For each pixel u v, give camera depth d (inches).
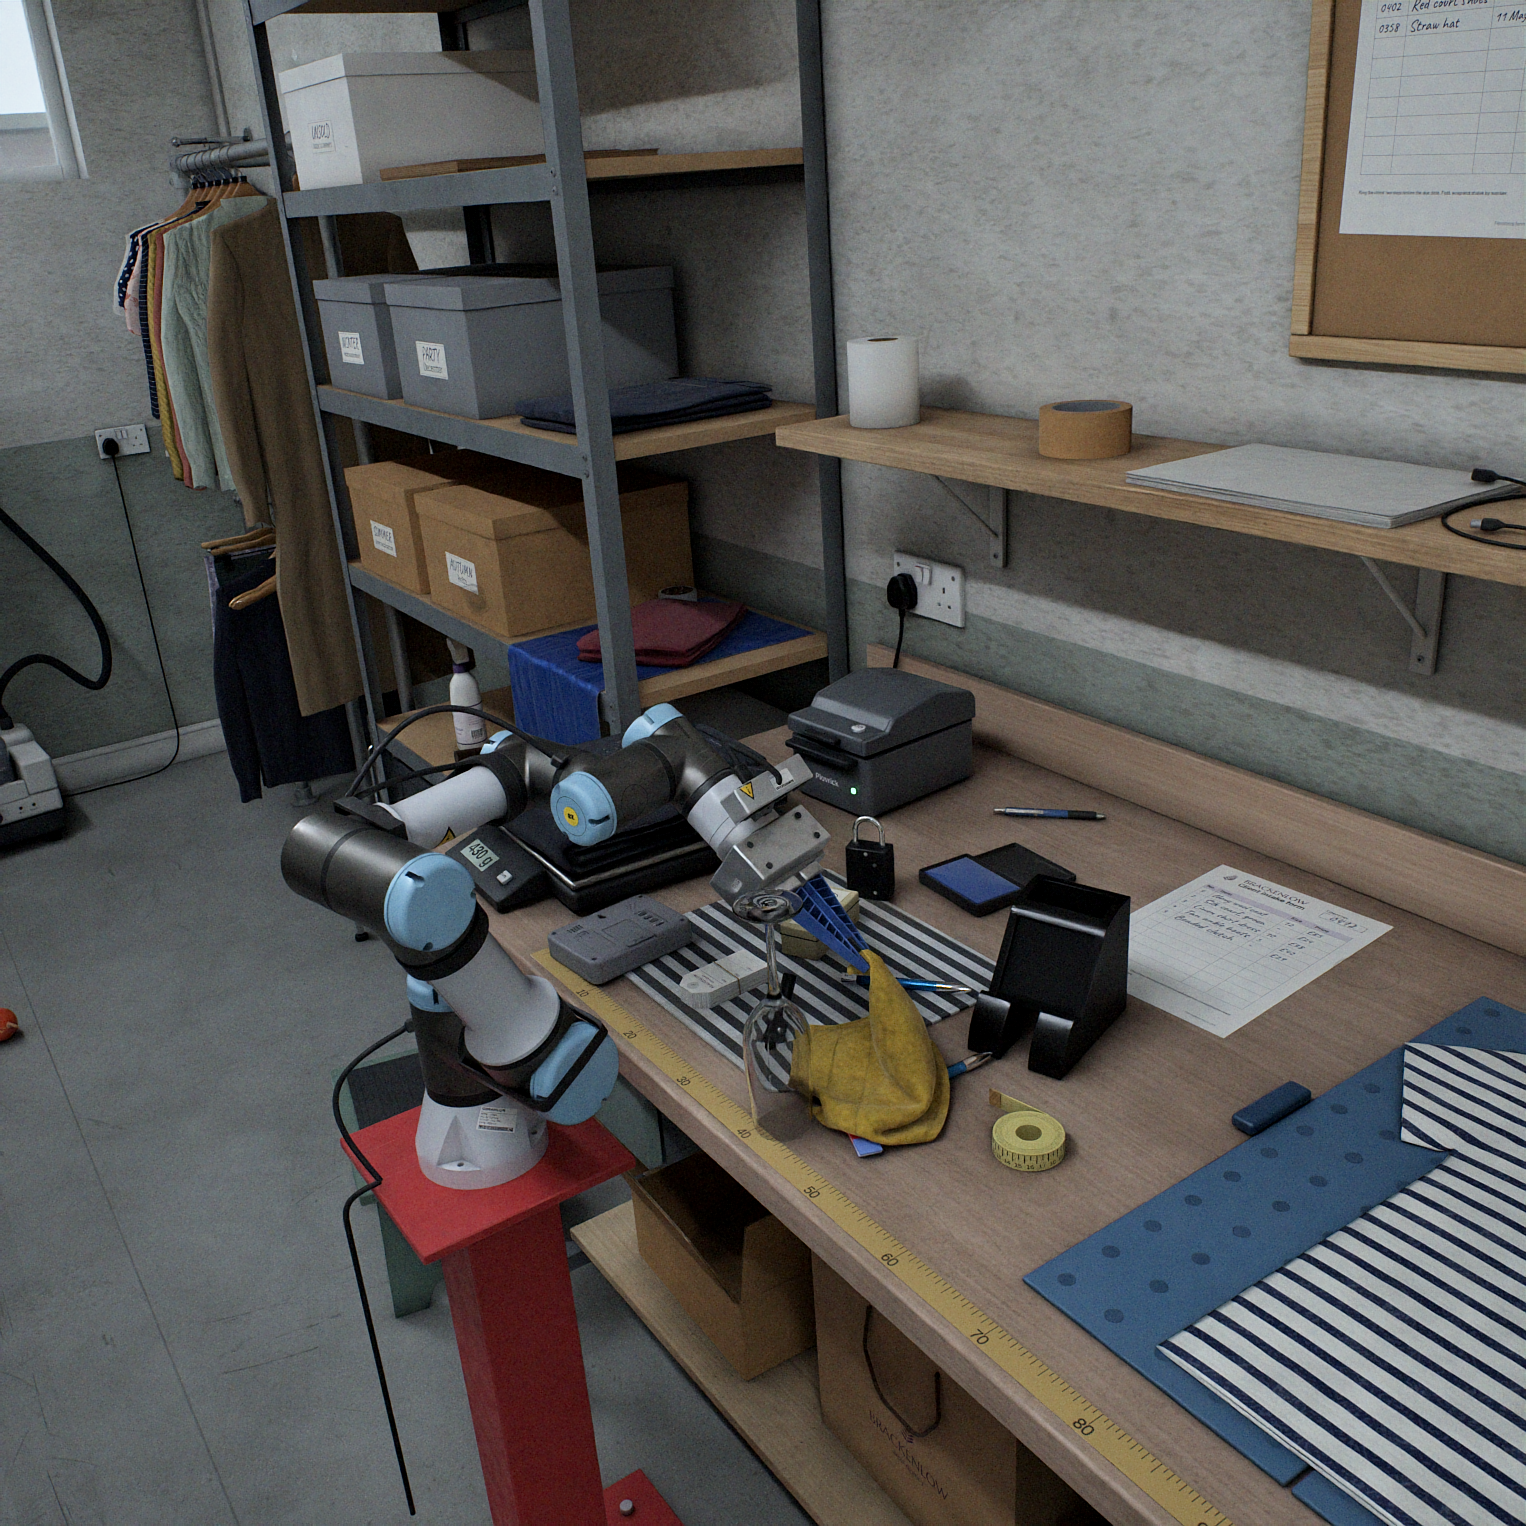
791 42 78.35
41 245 161.29
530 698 91.12
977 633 78.81
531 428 83.64
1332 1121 46.79
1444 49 49.05
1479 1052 49.49
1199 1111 48.08
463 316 86.01
